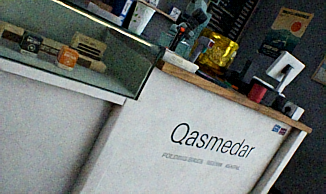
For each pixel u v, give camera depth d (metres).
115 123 1.212
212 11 3.871
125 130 1.254
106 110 1.245
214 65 1.779
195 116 1.541
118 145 1.272
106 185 1.442
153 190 1.642
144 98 1.318
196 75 1.339
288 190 3.297
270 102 1.843
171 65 1.210
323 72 3.329
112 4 3.173
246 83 1.890
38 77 0.969
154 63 1.181
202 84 1.348
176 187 1.738
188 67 1.326
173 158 1.603
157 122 1.424
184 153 1.632
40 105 1.086
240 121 1.763
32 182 1.218
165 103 1.395
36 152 1.165
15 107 1.041
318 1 3.597
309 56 3.513
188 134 1.577
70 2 0.912
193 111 1.516
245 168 2.044
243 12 4.153
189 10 2.102
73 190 1.326
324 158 3.097
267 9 4.158
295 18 3.783
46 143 1.170
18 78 1.002
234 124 1.746
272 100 1.845
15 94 1.021
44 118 1.118
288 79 2.120
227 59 1.796
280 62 2.045
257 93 1.658
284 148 2.139
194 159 1.702
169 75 1.331
